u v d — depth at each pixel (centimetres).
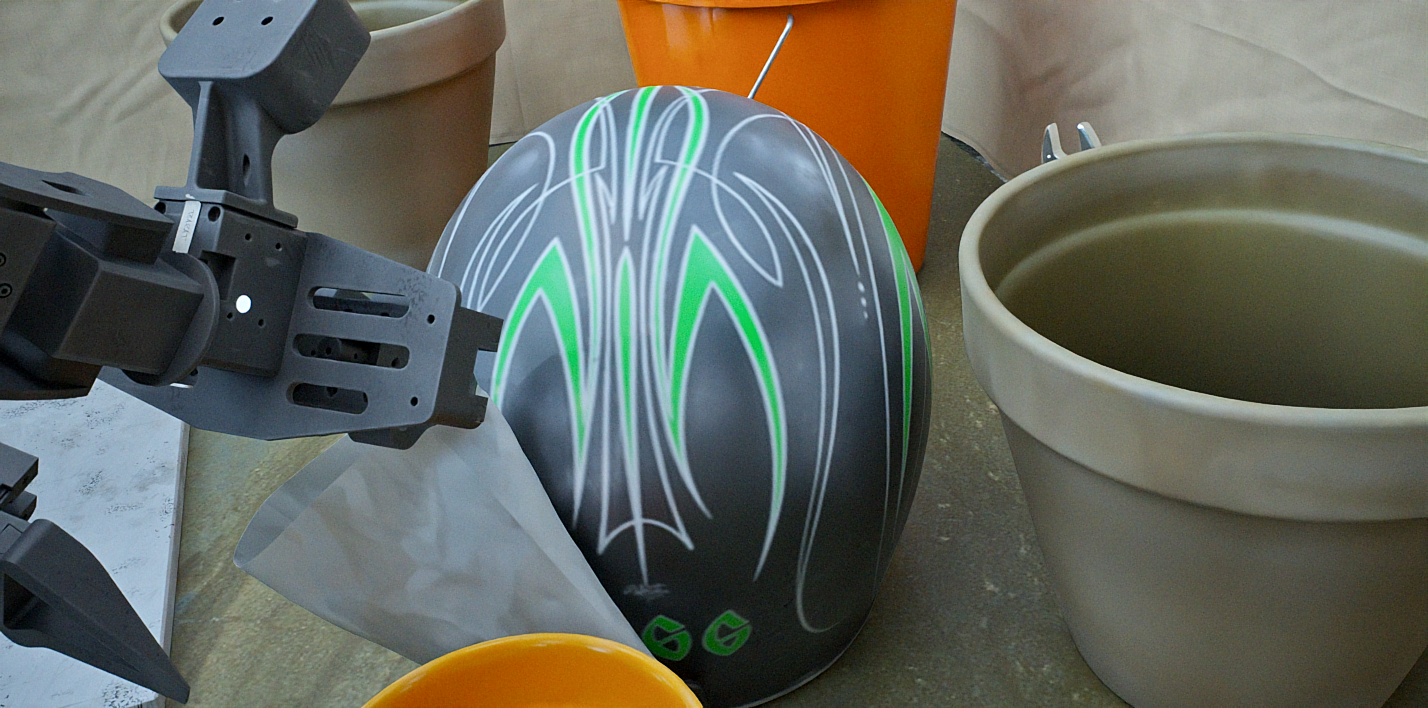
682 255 52.9
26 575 45.5
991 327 51.7
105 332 35.6
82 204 33.6
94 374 37.4
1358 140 62.0
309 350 44.7
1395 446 44.0
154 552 74.6
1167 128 87.6
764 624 56.2
